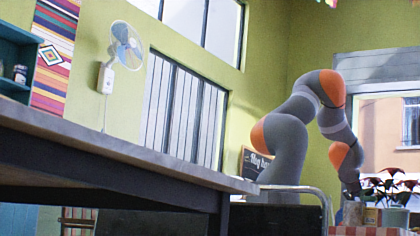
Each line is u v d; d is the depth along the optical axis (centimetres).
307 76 277.4
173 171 100.6
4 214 353.3
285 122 242.8
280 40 782.6
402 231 200.1
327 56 770.2
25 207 367.4
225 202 120.0
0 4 410.5
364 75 694.3
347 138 283.5
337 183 722.3
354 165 287.4
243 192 119.6
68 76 463.7
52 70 449.9
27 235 367.2
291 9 815.0
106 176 92.2
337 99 273.7
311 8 799.3
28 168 79.5
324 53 773.5
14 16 421.0
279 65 776.3
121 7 520.9
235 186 115.4
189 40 606.7
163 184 104.2
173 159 99.1
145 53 546.4
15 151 77.6
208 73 633.5
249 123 702.3
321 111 282.2
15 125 75.4
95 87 489.5
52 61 450.2
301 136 241.5
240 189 116.9
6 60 411.5
